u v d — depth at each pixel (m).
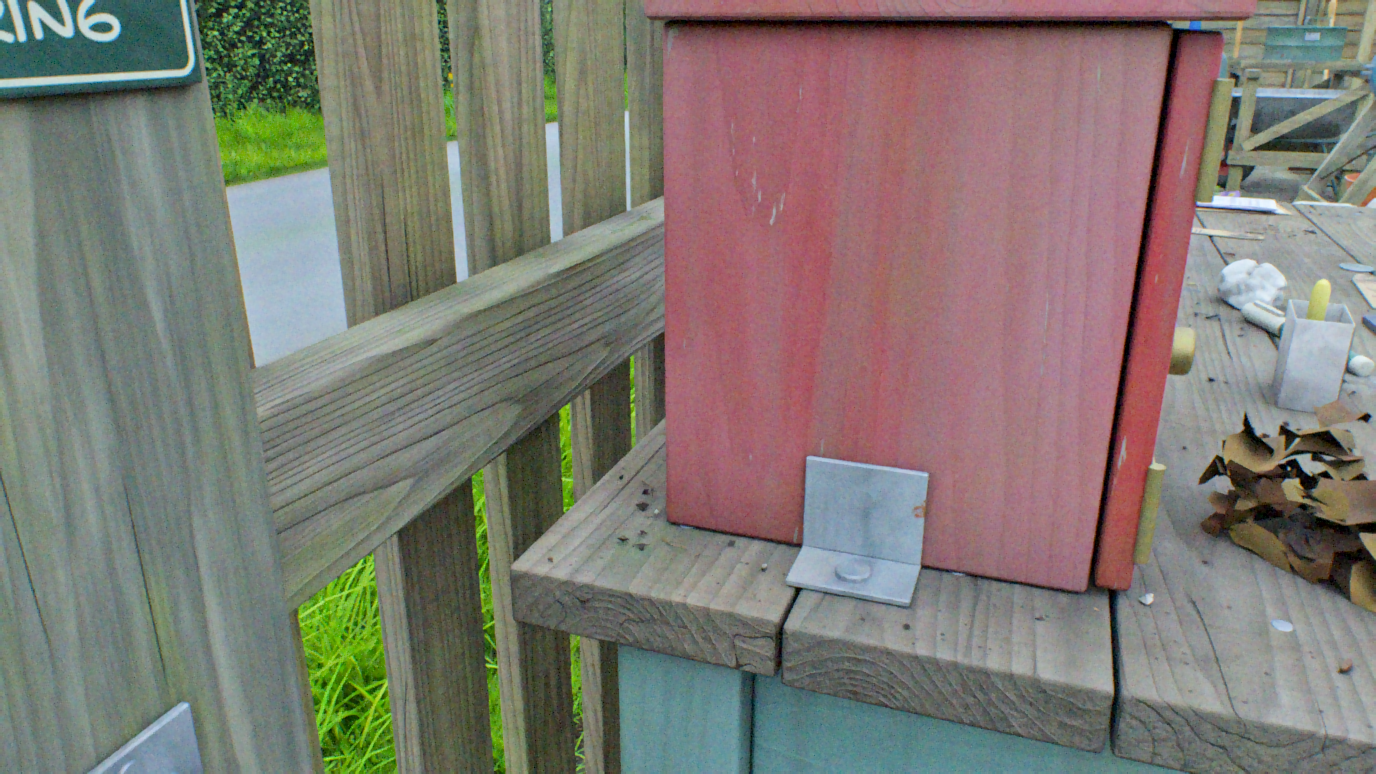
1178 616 0.390
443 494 0.482
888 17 0.351
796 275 0.400
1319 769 0.331
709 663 0.406
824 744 0.459
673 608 0.403
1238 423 0.577
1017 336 0.378
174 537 0.282
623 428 0.791
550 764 0.734
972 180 0.366
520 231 0.601
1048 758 0.423
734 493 0.441
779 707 0.461
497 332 0.512
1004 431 0.391
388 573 0.530
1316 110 5.866
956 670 0.365
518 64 0.576
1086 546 0.395
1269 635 0.378
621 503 0.480
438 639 0.567
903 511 0.413
